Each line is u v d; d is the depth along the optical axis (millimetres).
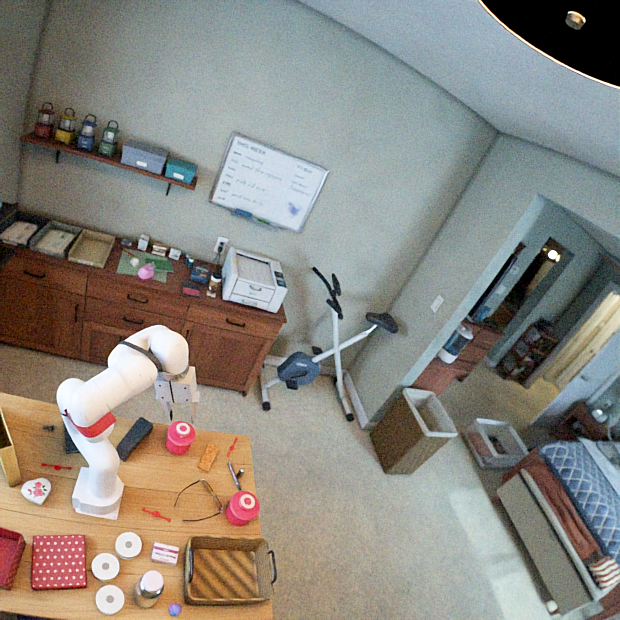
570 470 2624
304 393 2959
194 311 2073
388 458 2599
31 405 1091
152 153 1731
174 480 1144
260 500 2006
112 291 1884
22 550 732
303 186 2196
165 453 1211
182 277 2112
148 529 971
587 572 1859
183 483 1150
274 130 1964
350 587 1757
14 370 1892
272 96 1845
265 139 1986
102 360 2155
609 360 3757
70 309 1898
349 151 2119
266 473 2180
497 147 2188
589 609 2090
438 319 2422
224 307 2081
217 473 1241
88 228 2074
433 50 1383
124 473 1079
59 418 1112
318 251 2514
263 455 2284
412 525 2283
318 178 2182
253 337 2279
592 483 2480
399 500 2429
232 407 2503
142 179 1977
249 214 2185
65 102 1614
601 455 2964
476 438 3258
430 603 1821
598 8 305
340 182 2234
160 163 1771
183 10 1483
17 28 1145
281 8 1565
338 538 1996
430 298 2543
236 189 2127
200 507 1107
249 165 2053
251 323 2208
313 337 2998
